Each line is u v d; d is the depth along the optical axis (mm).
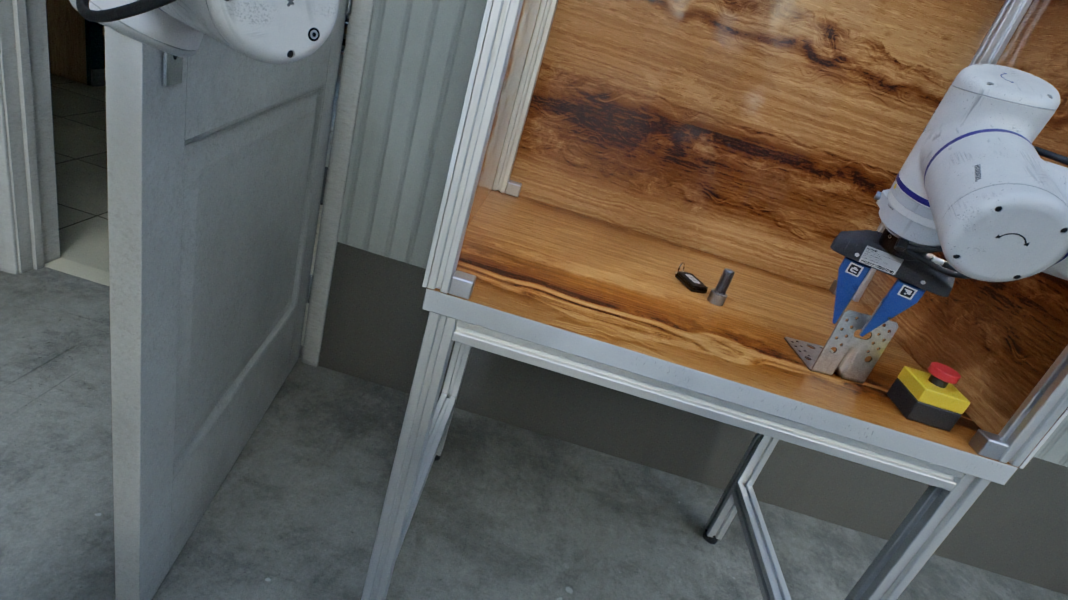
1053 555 1848
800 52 1195
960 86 654
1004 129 625
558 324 840
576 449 1867
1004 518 1815
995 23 1132
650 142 1295
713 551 1638
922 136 711
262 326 1407
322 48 1331
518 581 1377
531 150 1329
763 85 1226
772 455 1820
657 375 844
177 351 982
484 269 939
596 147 1311
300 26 440
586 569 1462
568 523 1581
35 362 1562
